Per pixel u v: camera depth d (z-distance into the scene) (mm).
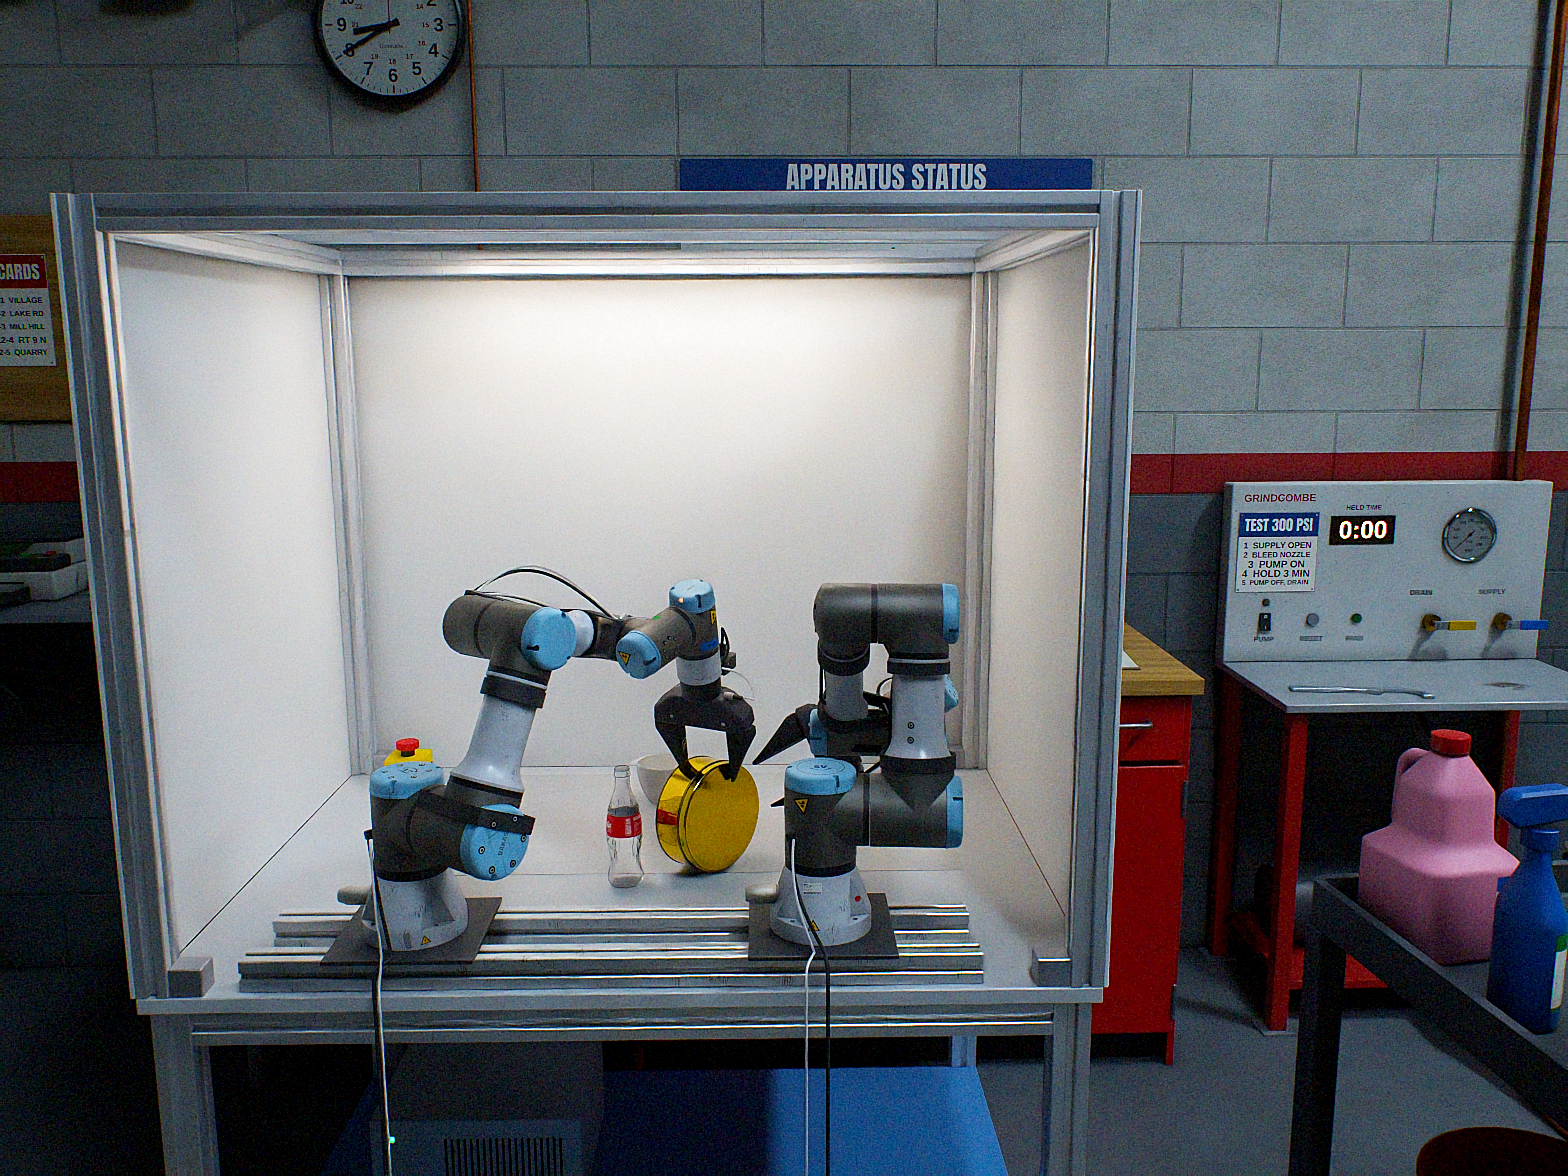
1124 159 3099
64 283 1403
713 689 1828
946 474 2323
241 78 3012
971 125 3076
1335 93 3086
